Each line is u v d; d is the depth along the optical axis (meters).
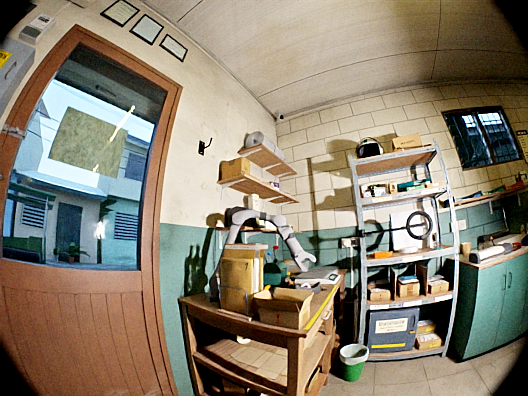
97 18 0.422
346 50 1.264
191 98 1.112
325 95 1.906
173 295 0.804
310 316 0.610
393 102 1.572
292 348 0.489
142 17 0.681
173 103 0.983
